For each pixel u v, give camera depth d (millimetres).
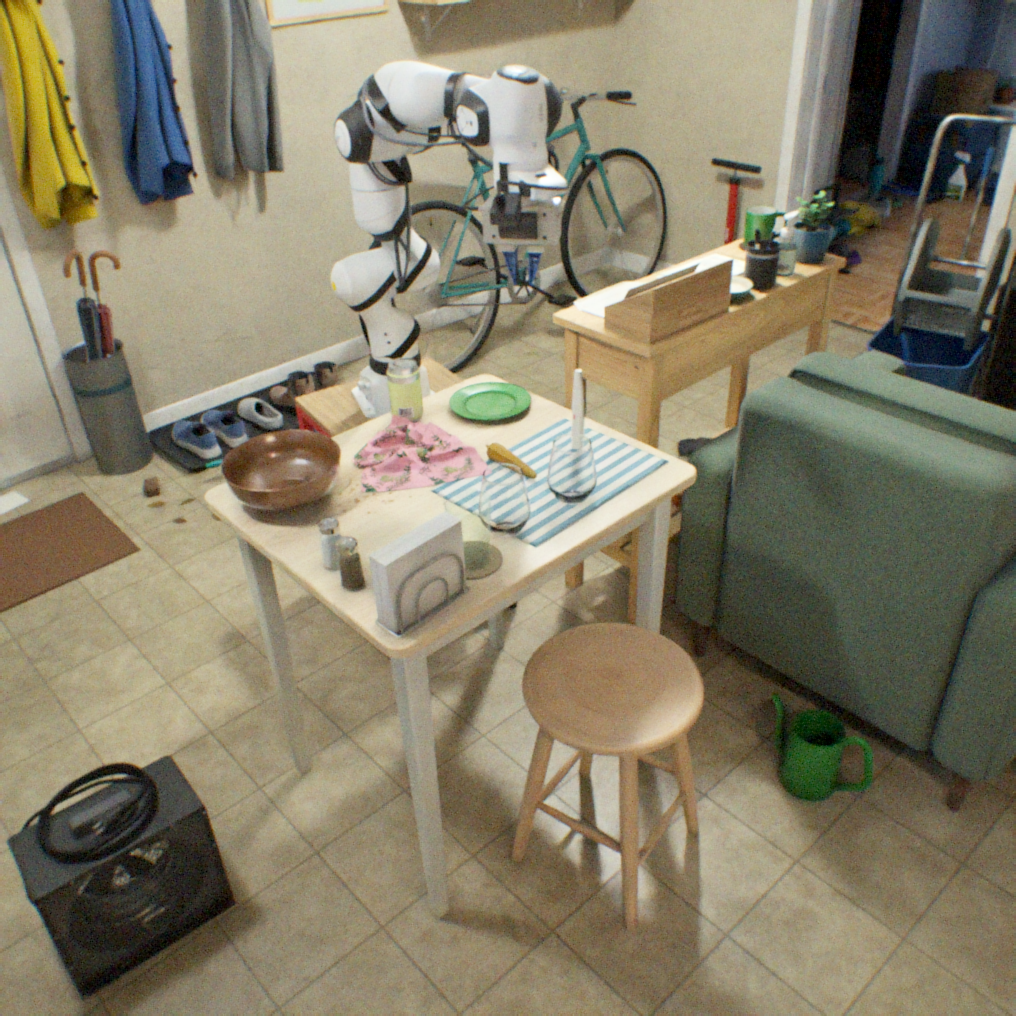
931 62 5537
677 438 3282
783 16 3612
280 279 3576
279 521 1619
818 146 5138
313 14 3236
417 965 1713
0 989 1703
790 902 1787
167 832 1640
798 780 1963
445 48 3666
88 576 2747
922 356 3103
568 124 4258
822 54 3645
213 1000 1672
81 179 2780
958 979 1648
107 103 2919
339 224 3656
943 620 1716
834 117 5133
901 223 5162
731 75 3878
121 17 2703
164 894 1772
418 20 3538
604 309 2087
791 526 1895
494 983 1679
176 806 1666
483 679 2326
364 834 1957
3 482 3160
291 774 2098
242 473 1698
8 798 2072
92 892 1587
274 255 3519
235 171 3287
